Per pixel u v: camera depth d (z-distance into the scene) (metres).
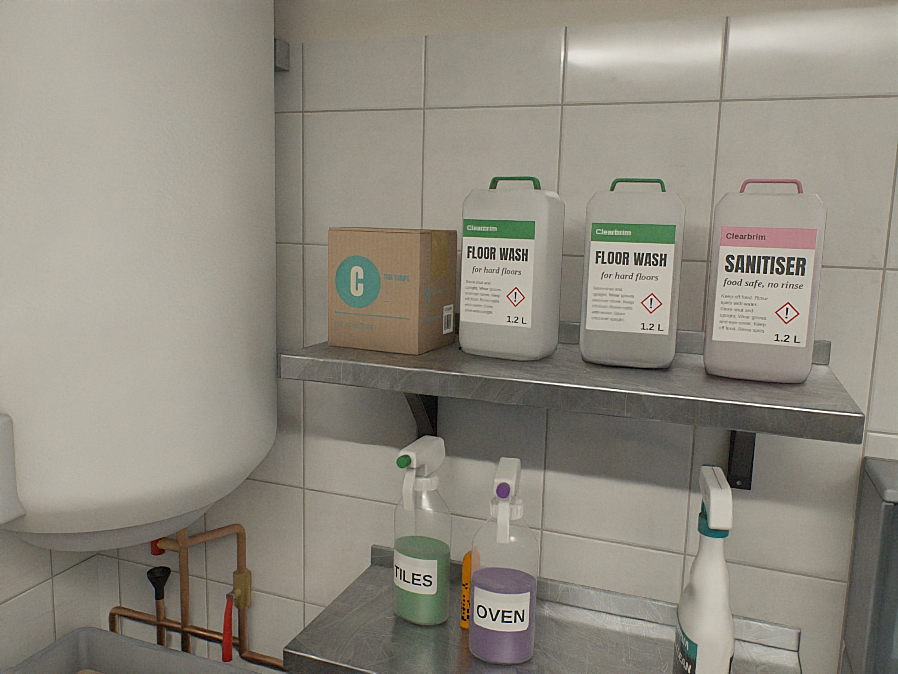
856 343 0.890
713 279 0.775
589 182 0.975
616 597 1.022
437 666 0.895
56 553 1.289
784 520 0.946
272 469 1.214
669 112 0.930
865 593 0.832
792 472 0.935
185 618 1.272
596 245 0.813
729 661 0.783
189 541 1.080
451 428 1.092
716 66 0.904
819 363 0.894
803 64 0.871
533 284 0.822
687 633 0.797
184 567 1.258
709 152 0.920
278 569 1.236
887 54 0.841
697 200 0.932
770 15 0.877
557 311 0.874
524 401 0.770
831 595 0.938
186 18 0.795
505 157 1.010
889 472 0.838
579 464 1.031
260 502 1.231
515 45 0.986
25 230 0.752
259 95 0.910
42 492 0.794
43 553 1.264
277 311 1.170
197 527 1.285
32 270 0.759
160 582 1.275
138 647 1.209
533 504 1.062
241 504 1.245
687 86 0.919
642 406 0.728
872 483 0.846
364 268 0.893
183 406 0.847
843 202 0.876
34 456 0.788
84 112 0.750
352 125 1.083
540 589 1.060
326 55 1.083
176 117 0.800
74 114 0.747
